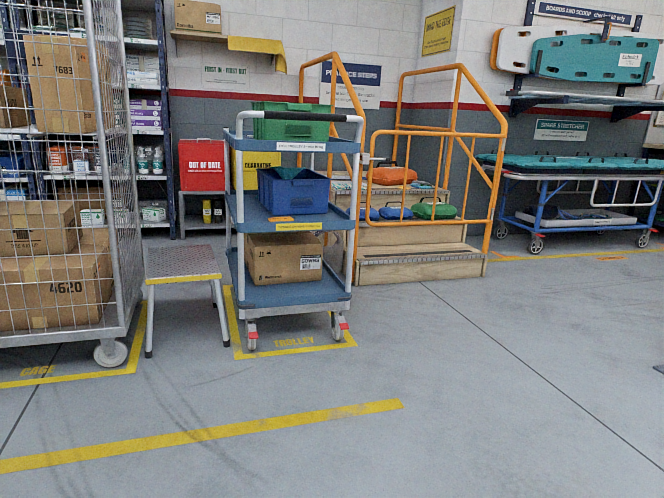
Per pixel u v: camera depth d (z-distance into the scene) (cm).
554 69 354.0
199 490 121.1
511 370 187.2
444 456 137.6
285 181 195.6
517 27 338.5
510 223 377.4
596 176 343.4
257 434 143.1
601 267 330.8
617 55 364.9
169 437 139.9
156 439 138.8
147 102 329.6
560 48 347.6
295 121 174.7
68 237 173.2
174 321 216.0
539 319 237.5
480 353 199.7
